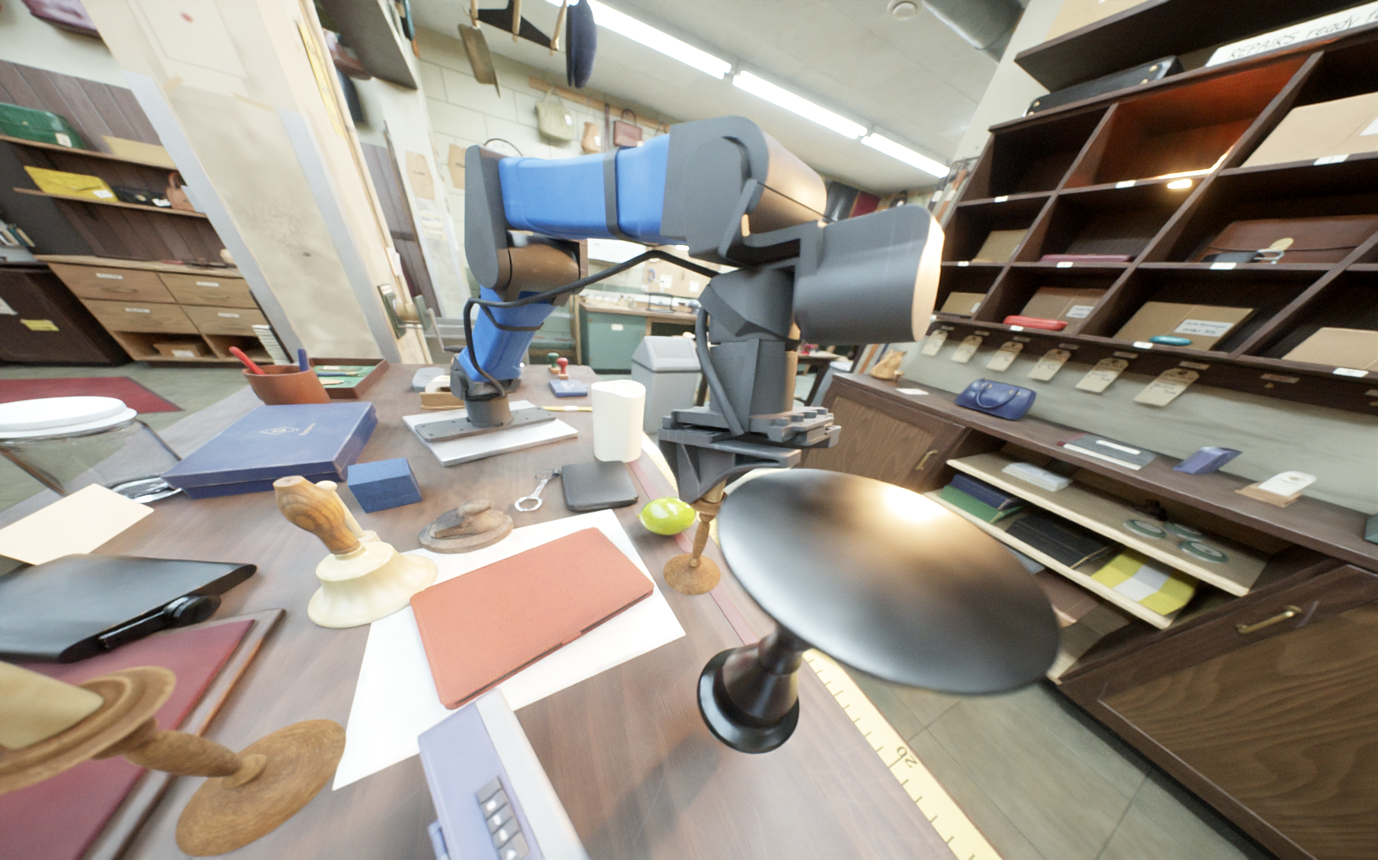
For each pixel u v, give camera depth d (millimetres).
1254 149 738
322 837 170
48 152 2030
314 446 419
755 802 201
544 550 342
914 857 189
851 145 3149
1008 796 821
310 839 169
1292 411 844
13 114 1853
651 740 222
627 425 505
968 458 1254
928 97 2312
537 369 978
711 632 297
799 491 128
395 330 937
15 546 263
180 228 2384
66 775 172
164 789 176
